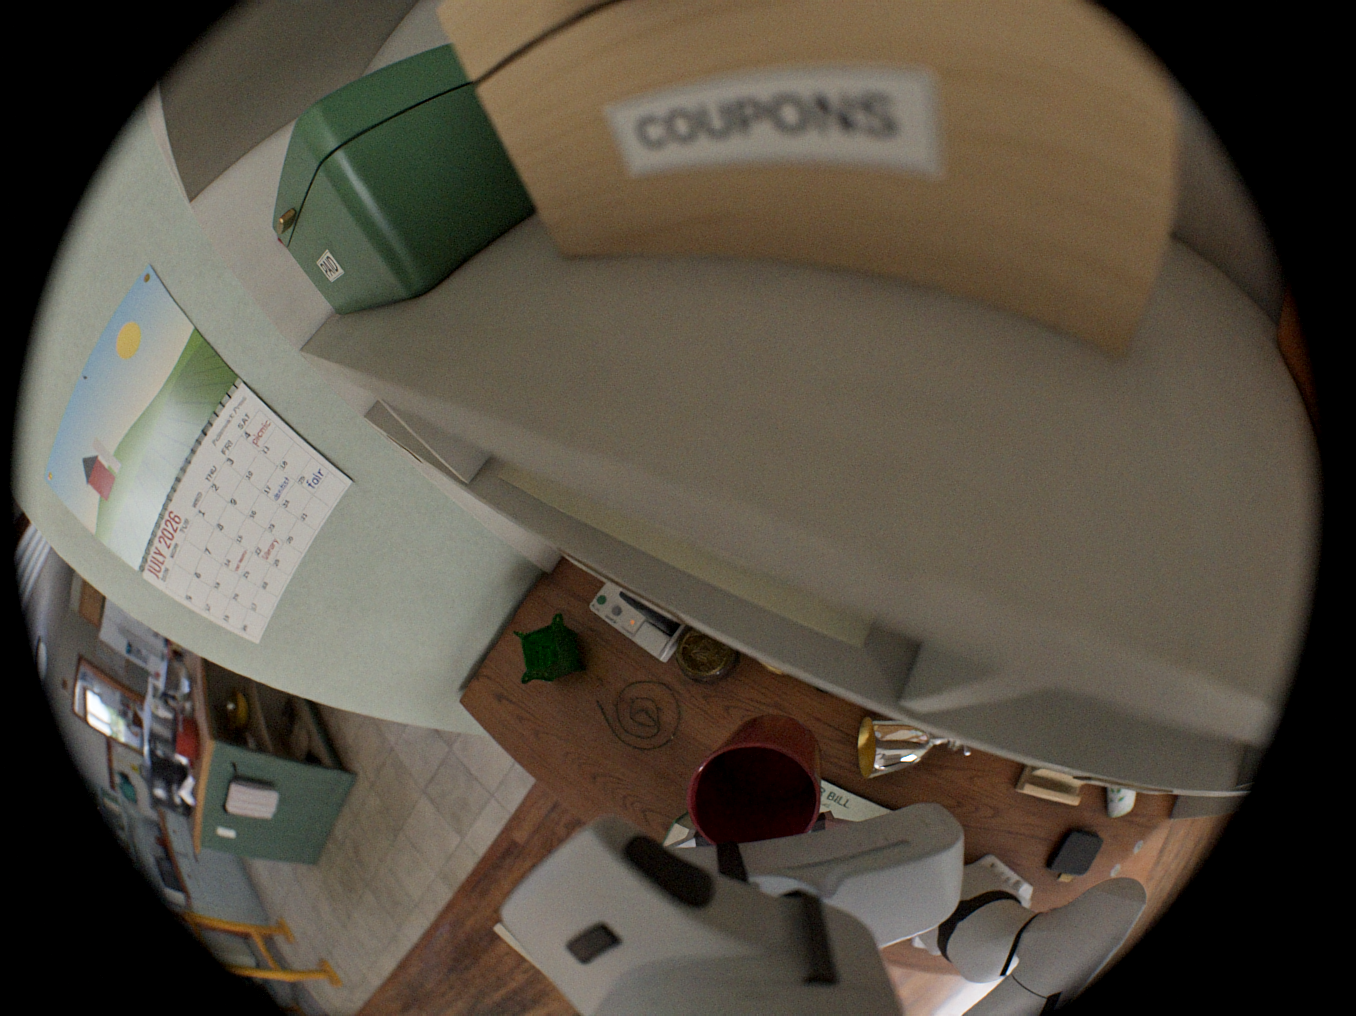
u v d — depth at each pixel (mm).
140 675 1310
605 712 620
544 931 66
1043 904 163
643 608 530
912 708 120
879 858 98
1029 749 91
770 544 52
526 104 69
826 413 55
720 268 87
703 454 57
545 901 73
